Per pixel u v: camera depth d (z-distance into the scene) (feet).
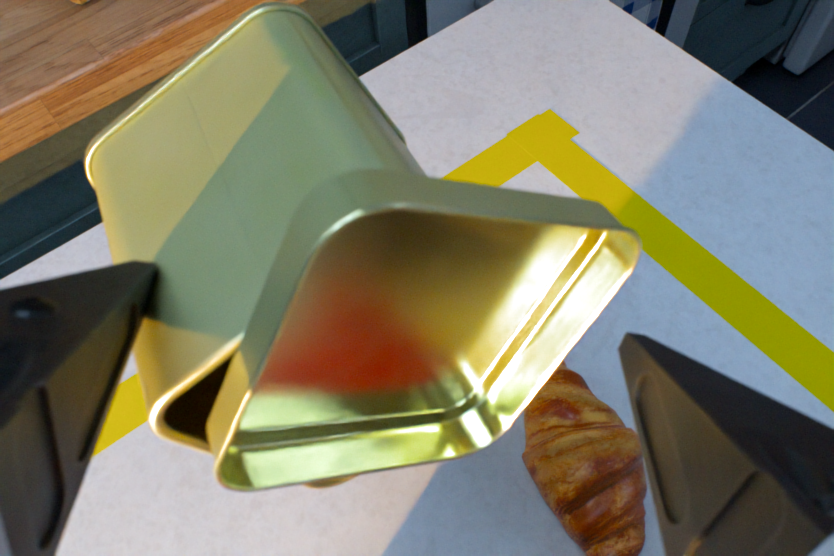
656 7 2.856
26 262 2.038
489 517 1.266
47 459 0.298
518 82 1.830
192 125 0.488
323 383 0.437
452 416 0.537
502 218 0.341
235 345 0.379
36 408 0.277
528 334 0.498
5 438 0.245
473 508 1.275
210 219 0.433
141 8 1.784
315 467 0.453
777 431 0.363
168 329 0.405
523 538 1.245
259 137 0.448
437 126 1.762
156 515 1.292
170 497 1.308
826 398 1.354
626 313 1.468
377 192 0.311
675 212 1.596
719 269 1.513
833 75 5.649
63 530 0.326
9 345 0.298
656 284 1.501
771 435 0.357
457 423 0.537
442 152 1.717
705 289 1.489
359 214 0.298
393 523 1.267
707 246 1.546
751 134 1.707
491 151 1.711
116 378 0.380
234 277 0.400
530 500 1.278
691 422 0.380
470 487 1.295
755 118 1.733
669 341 1.431
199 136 0.478
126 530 1.280
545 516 1.263
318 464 0.456
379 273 0.386
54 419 0.291
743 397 0.400
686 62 1.843
